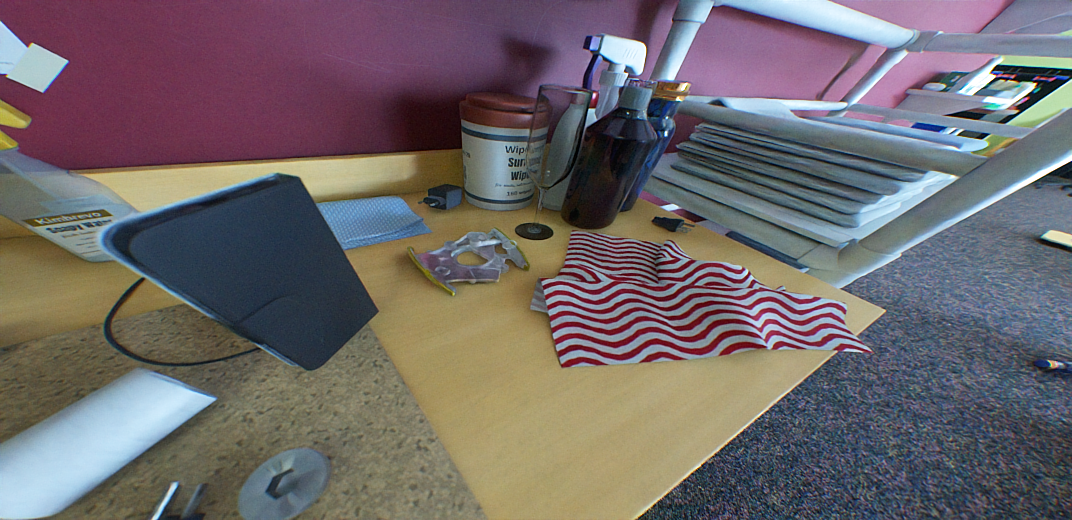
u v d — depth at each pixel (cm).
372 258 34.8
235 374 21.7
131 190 33.6
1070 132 24.6
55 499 13.7
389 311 28.4
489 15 37.6
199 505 15.7
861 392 120.2
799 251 43.3
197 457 17.4
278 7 29.4
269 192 14.2
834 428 106.7
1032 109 526.7
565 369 24.9
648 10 46.2
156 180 33.9
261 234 14.6
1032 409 120.7
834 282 41.3
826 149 42.5
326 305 20.8
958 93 110.8
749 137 49.0
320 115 37.9
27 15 23.9
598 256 38.8
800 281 38.7
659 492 18.3
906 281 192.7
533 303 30.5
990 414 117.1
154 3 26.1
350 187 44.7
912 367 133.4
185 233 11.7
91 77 27.6
